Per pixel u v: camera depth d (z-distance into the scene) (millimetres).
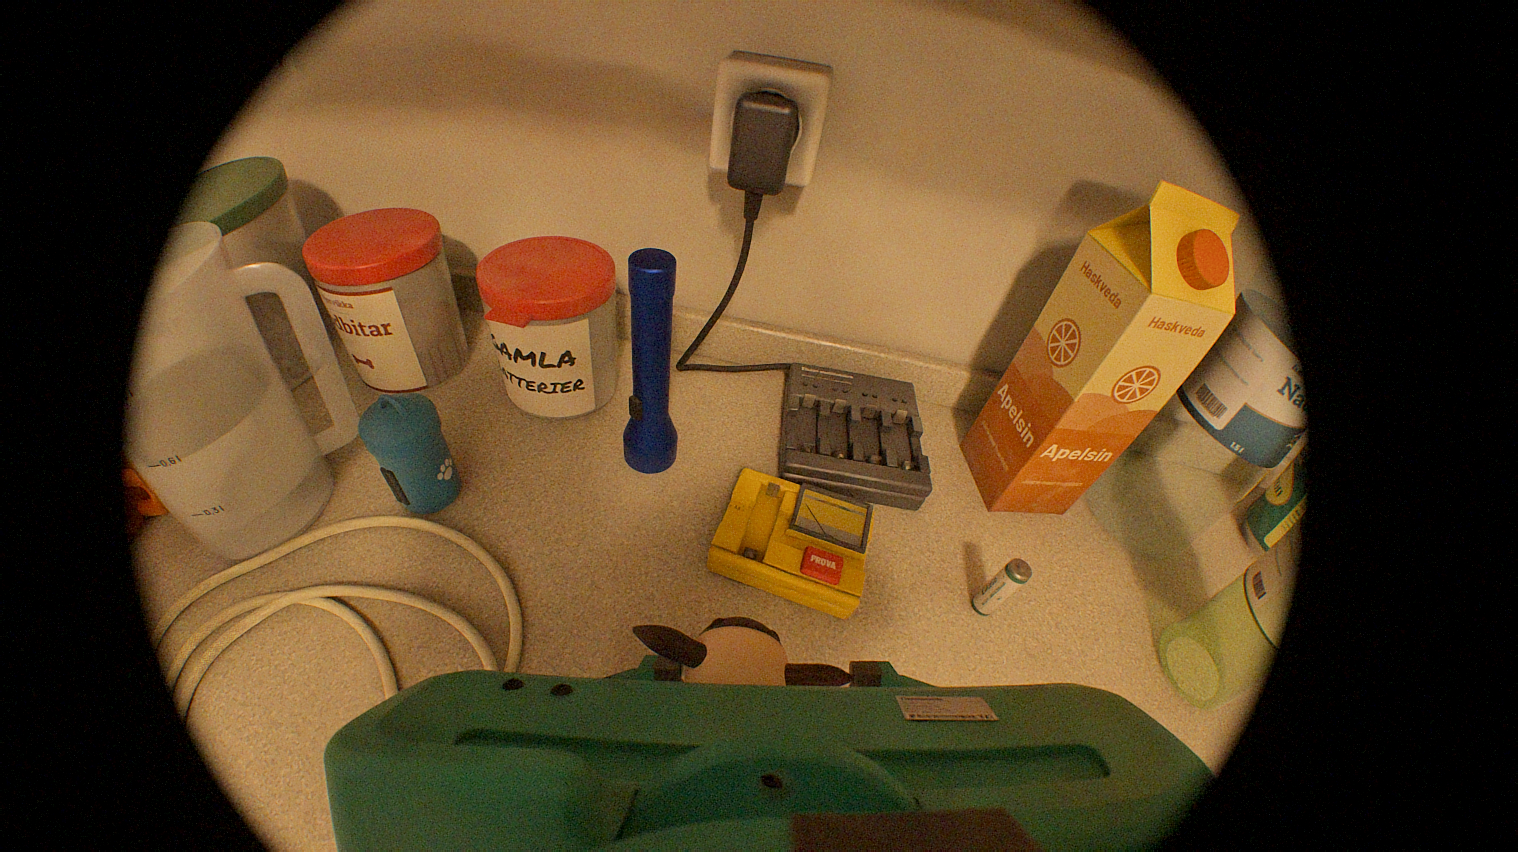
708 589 310
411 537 311
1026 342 336
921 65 285
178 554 279
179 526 292
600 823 81
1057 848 73
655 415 333
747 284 419
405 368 372
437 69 333
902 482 347
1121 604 329
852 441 378
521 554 313
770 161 285
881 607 313
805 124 286
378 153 388
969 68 280
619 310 443
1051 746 105
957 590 326
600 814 83
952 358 430
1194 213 230
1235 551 371
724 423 408
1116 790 84
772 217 376
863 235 372
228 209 283
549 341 334
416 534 313
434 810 81
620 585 306
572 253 356
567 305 319
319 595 268
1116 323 257
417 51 324
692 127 340
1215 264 223
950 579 332
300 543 293
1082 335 283
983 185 328
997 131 302
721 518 346
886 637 300
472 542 307
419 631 273
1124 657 302
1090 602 328
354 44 322
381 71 337
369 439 269
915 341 426
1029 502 365
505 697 133
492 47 318
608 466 366
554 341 335
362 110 362
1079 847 73
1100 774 95
